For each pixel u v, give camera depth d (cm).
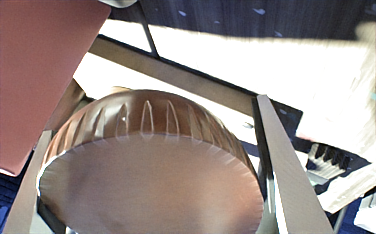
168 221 13.9
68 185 11.8
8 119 24.8
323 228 10.4
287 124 35.0
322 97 27.9
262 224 58.9
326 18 20.1
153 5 26.6
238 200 13.1
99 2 28.2
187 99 11.9
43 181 11.6
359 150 33.1
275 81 28.9
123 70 34.7
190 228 14.4
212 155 11.1
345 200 48.3
